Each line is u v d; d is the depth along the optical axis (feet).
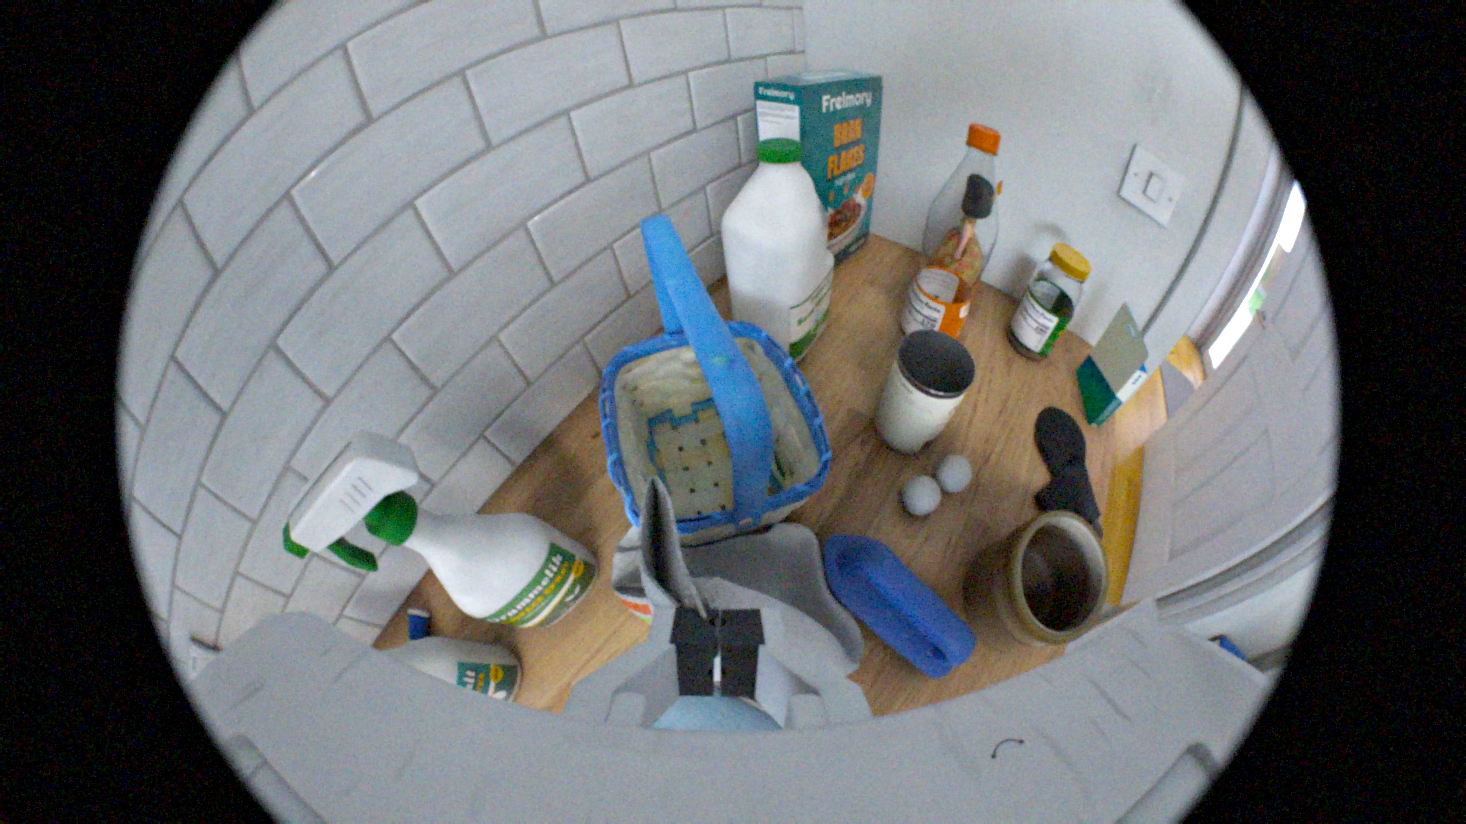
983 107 1.050
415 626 0.947
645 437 1.248
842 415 1.363
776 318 1.289
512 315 1.059
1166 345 1.001
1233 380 1.696
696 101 1.117
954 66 0.980
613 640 1.011
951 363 1.111
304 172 0.339
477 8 0.404
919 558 1.054
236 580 0.362
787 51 1.246
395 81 0.393
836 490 1.214
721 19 0.920
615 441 0.942
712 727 0.764
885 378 1.431
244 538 0.413
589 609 1.069
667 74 0.960
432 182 0.643
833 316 1.636
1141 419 4.047
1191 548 1.829
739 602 0.393
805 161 1.189
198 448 0.253
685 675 0.244
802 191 1.005
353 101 0.339
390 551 0.961
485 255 0.885
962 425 1.282
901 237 1.889
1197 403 2.500
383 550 0.937
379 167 0.502
